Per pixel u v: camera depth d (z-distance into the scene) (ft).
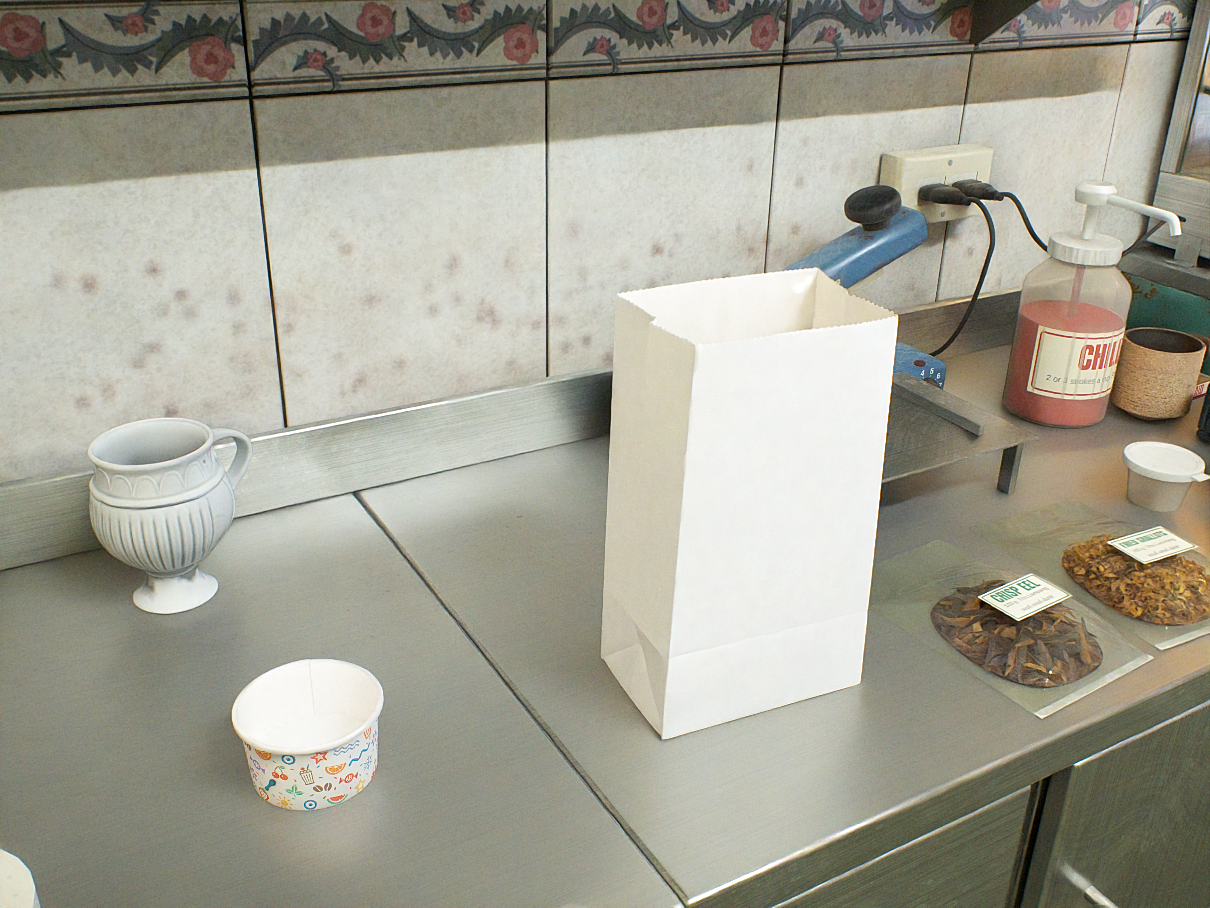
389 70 3.035
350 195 3.121
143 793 2.280
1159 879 3.067
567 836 2.202
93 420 3.008
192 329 3.046
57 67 2.654
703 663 2.413
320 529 3.219
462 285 3.391
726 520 2.278
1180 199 4.646
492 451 3.605
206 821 2.217
